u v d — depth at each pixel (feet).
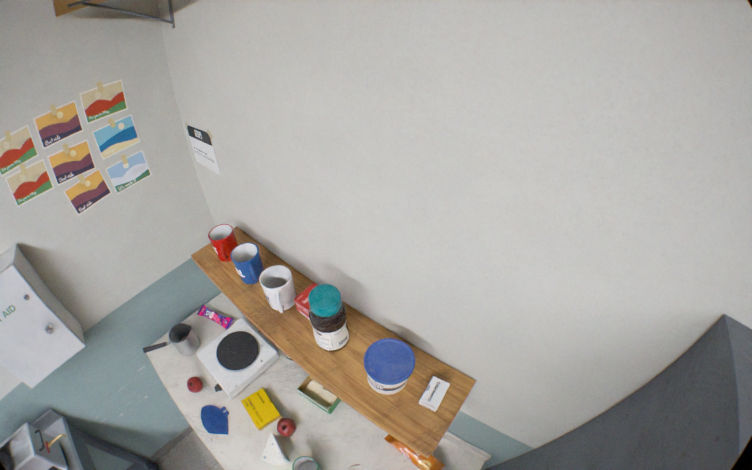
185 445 4.487
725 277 0.575
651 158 0.671
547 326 1.266
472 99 1.001
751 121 0.361
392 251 1.737
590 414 1.308
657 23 0.465
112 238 2.739
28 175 1.686
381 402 1.765
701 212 0.597
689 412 0.545
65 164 2.018
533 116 0.888
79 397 2.574
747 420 0.269
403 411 1.708
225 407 2.945
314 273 2.566
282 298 2.264
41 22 1.232
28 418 1.780
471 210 1.254
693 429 0.472
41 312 1.793
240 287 2.560
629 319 0.943
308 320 2.303
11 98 1.287
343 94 1.368
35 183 1.777
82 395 2.619
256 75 1.706
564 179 0.920
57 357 1.982
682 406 0.605
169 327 3.808
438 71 1.023
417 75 1.086
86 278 2.541
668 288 0.773
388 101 1.236
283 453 2.442
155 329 3.596
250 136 2.116
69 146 2.001
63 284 2.283
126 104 2.373
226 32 1.673
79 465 1.849
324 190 1.856
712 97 0.440
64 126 1.881
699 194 0.585
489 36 0.835
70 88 1.791
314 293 1.861
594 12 0.580
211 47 1.875
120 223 2.782
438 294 1.670
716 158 0.500
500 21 0.783
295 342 2.136
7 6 0.844
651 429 0.713
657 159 0.657
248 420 2.857
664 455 0.535
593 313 1.061
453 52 0.946
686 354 0.748
